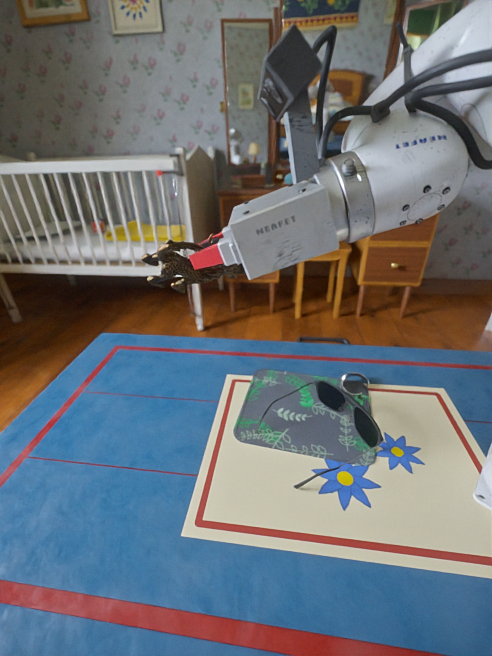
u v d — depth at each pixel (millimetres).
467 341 1677
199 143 1934
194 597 315
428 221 1577
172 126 1906
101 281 2520
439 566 331
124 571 336
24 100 1943
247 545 354
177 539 362
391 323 1865
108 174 2102
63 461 458
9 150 2109
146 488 417
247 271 268
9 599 319
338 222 269
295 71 198
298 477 424
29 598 319
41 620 305
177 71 1764
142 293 2359
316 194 239
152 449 471
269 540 358
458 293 2173
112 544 359
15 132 2046
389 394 557
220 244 273
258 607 306
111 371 639
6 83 1909
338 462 442
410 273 1723
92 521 382
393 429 489
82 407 552
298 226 250
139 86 1825
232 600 312
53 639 292
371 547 348
